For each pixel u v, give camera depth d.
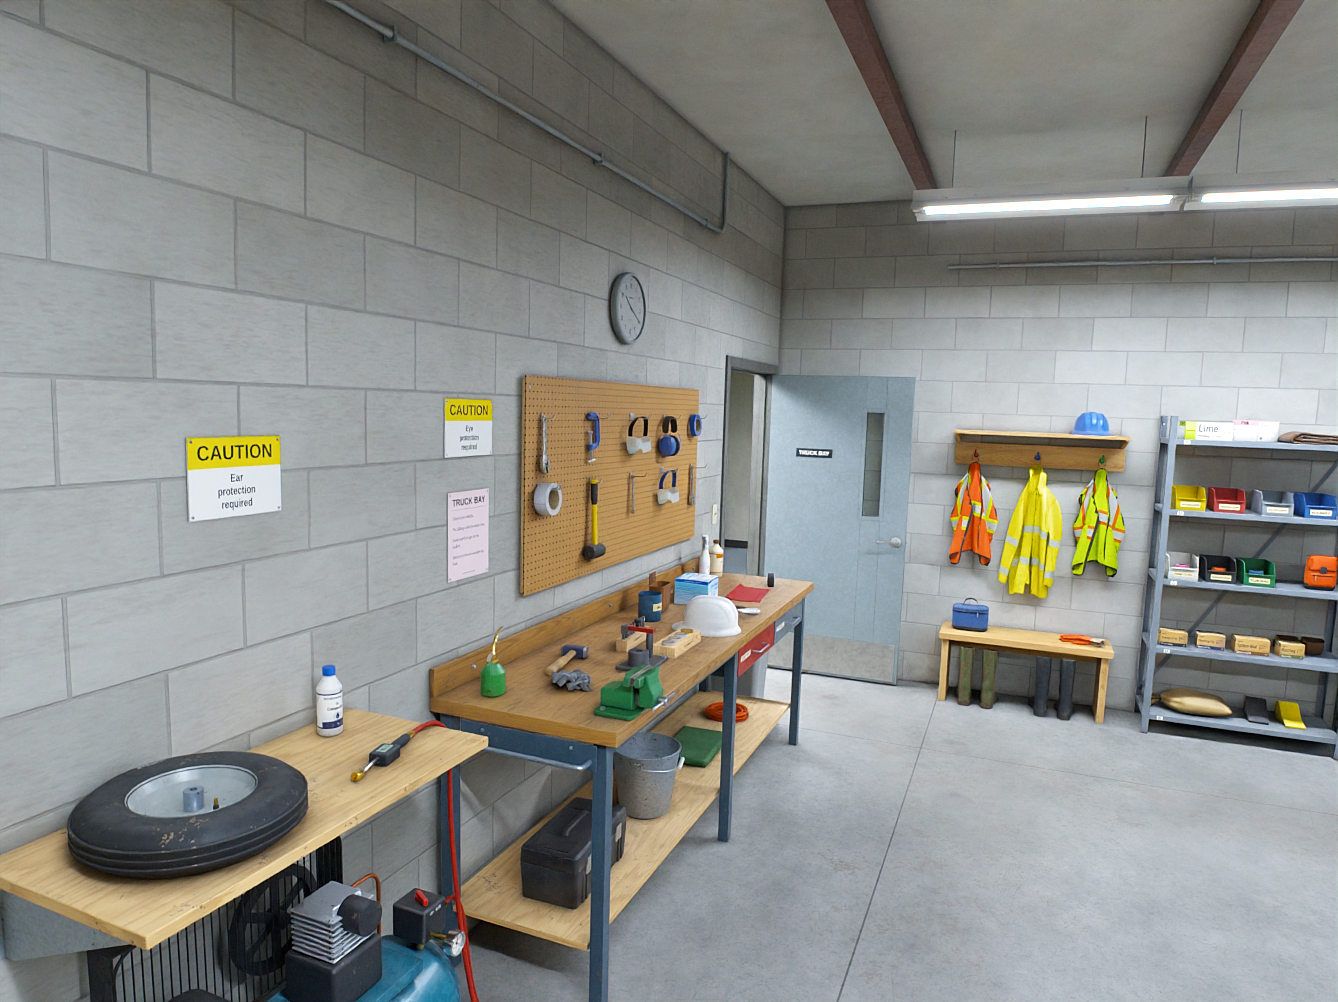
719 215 4.691
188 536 1.817
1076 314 5.256
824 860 3.460
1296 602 4.948
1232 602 5.075
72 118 1.526
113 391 1.640
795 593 4.289
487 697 2.637
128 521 1.688
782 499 5.895
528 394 2.985
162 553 1.763
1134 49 3.165
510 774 3.095
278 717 2.080
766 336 5.679
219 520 1.886
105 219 1.599
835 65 3.439
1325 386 4.797
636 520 3.902
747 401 11.056
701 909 3.093
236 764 1.713
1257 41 2.693
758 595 4.201
